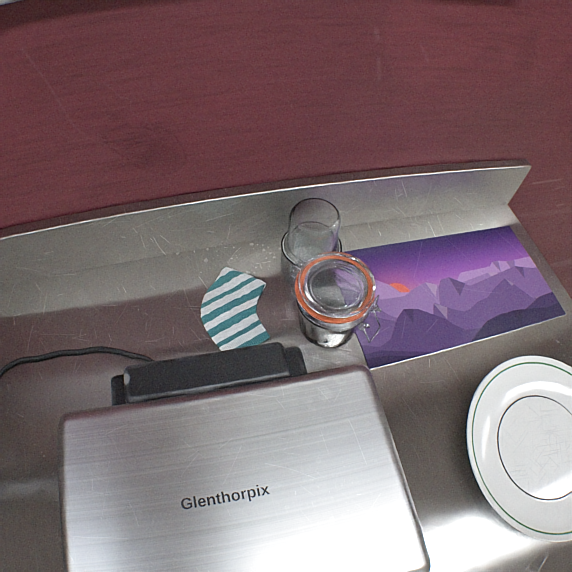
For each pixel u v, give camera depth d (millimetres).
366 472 338
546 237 935
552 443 470
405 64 453
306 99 468
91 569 278
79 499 308
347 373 390
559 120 588
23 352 506
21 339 516
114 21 334
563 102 554
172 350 525
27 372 492
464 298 594
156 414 356
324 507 320
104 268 589
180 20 352
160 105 427
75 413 353
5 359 498
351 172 593
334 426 360
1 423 451
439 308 582
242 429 354
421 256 634
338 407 370
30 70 346
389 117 520
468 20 412
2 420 453
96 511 305
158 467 330
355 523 314
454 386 518
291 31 390
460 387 518
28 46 325
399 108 510
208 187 550
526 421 486
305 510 318
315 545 303
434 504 434
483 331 564
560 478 444
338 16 385
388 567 294
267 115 475
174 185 531
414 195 636
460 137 579
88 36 338
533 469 451
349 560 297
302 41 402
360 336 550
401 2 382
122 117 425
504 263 638
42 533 387
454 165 617
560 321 584
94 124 422
